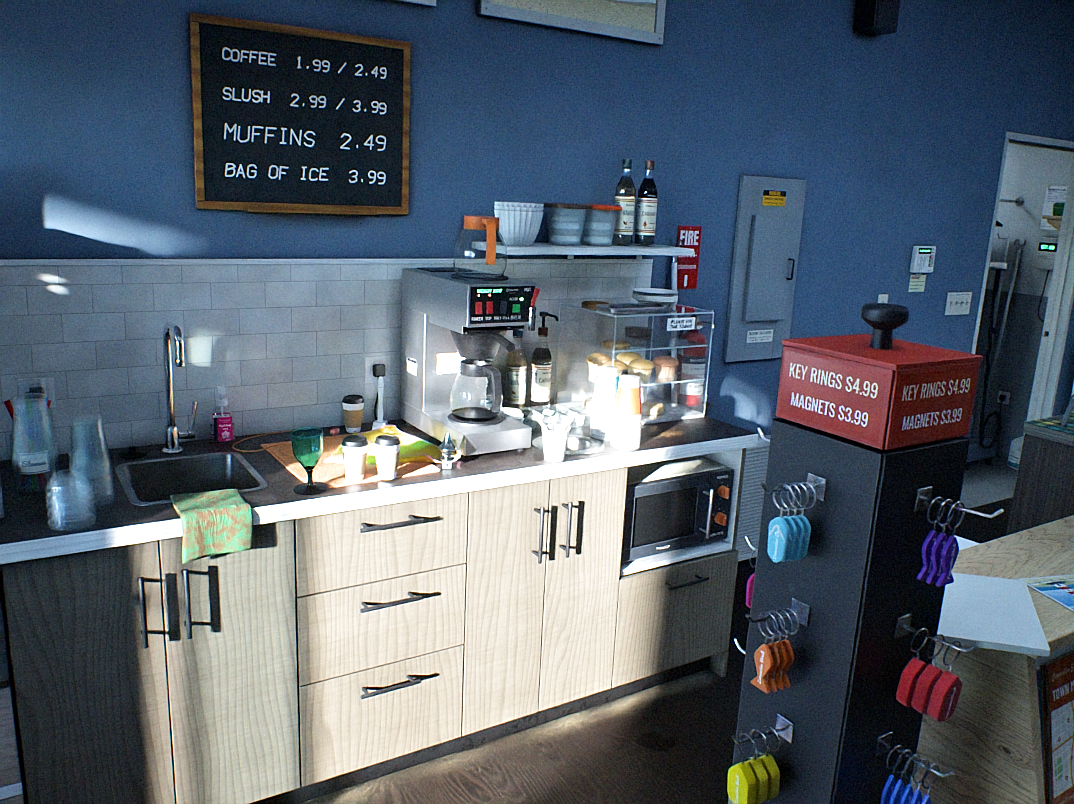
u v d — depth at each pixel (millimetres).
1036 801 1070
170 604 1982
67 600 1859
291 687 2193
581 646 2698
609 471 2601
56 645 1867
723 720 2841
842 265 3855
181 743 2068
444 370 2651
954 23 3908
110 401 2357
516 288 2414
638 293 3060
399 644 2338
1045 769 1215
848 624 908
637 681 2969
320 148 2508
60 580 1843
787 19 3370
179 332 2174
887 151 3851
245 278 2478
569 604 2633
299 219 2537
